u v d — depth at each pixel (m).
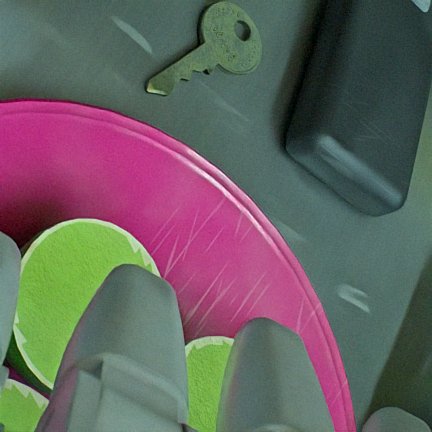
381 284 0.326
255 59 0.313
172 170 0.266
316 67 0.322
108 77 0.278
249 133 0.307
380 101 0.323
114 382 0.097
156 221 0.262
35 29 0.266
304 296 0.282
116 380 0.098
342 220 0.322
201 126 0.295
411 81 0.337
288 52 0.328
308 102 0.312
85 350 0.102
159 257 0.261
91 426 0.085
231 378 0.123
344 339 0.308
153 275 0.128
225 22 0.309
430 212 0.353
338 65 0.317
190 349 0.237
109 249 0.230
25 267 0.215
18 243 0.237
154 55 0.291
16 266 0.108
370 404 0.307
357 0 0.333
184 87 0.295
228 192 0.275
